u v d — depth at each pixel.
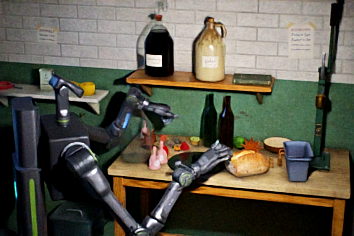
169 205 2.892
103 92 3.676
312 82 3.444
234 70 3.519
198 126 3.667
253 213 3.758
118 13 3.567
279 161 3.276
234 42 3.472
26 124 2.785
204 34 3.341
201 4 3.448
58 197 2.853
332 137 3.513
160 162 3.306
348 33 3.325
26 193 2.864
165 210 2.885
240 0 3.396
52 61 3.746
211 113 3.626
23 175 2.835
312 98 3.471
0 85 3.797
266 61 3.465
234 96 3.565
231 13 3.427
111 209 2.781
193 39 3.517
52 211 4.065
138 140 3.625
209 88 3.583
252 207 3.748
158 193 3.857
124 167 3.258
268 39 3.426
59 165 2.810
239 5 3.405
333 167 3.275
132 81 3.436
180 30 3.518
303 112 3.506
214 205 3.799
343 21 3.312
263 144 3.577
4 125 3.950
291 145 3.226
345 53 3.359
